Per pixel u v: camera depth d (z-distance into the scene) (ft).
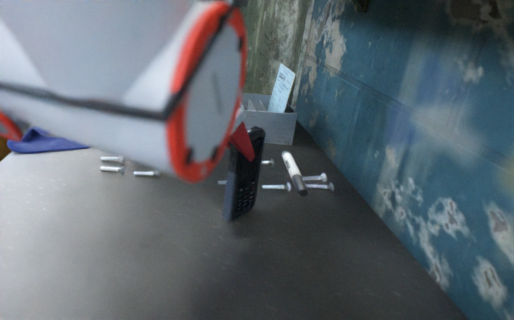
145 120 0.378
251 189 1.502
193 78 0.398
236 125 1.139
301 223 1.494
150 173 1.814
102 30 0.342
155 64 0.391
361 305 1.115
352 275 1.230
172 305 1.085
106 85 0.395
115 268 1.220
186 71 0.380
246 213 1.549
